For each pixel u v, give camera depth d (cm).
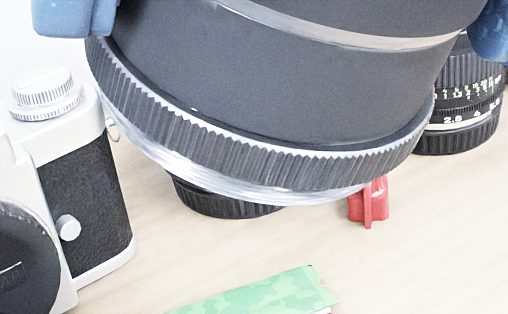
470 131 32.9
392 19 10.2
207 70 11.1
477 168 32.6
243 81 11.0
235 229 31.3
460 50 30.7
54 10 10.6
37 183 25.2
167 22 11.0
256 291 27.4
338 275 28.5
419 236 29.7
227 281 28.9
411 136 12.6
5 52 36.9
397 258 28.8
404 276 28.0
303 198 12.6
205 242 30.8
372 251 29.3
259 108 11.2
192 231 31.5
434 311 26.5
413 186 32.1
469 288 27.1
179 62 11.2
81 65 39.4
